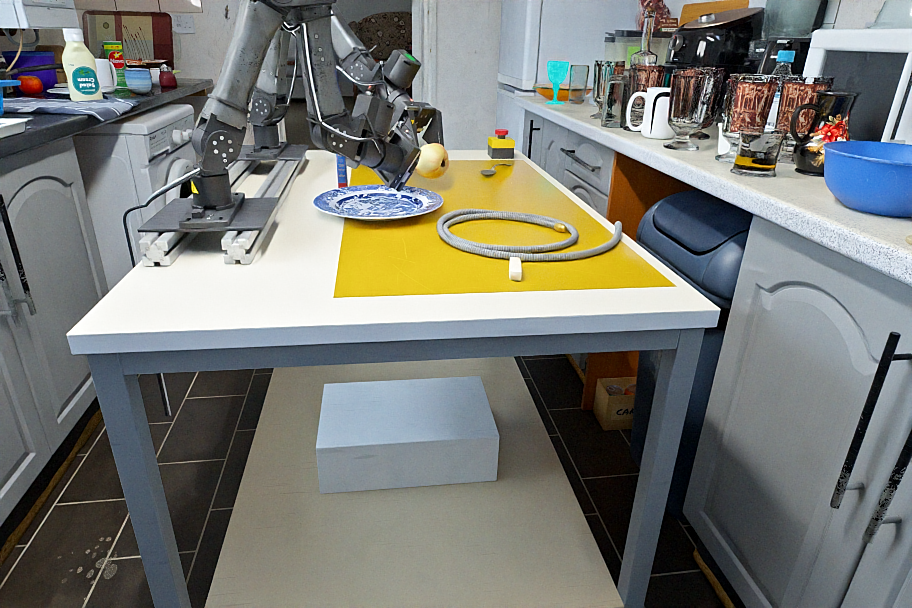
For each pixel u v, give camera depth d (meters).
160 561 0.849
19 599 1.268
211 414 1.896
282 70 1.416
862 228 0.799
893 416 0.779
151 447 0.802
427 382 1.446
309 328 0.718
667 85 1.873
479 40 3.146
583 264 0.931
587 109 2.091
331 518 1.196
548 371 2.188
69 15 2.197
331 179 1.438
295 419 1.500
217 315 0.737
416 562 1.101
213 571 1.345
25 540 1.414
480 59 3.186
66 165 1.585
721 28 1.707
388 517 1.202
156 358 0.718
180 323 0.714
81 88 1.924
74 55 1.887
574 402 2.005
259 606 1.009
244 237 0.893
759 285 1.040
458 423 1.296
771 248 1.003
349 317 0.740
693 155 1.287
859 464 0.837
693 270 1.259
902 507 0.770
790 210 0.905
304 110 6.009
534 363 2.240
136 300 0.772
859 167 0.829
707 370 1.308
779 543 1.013
